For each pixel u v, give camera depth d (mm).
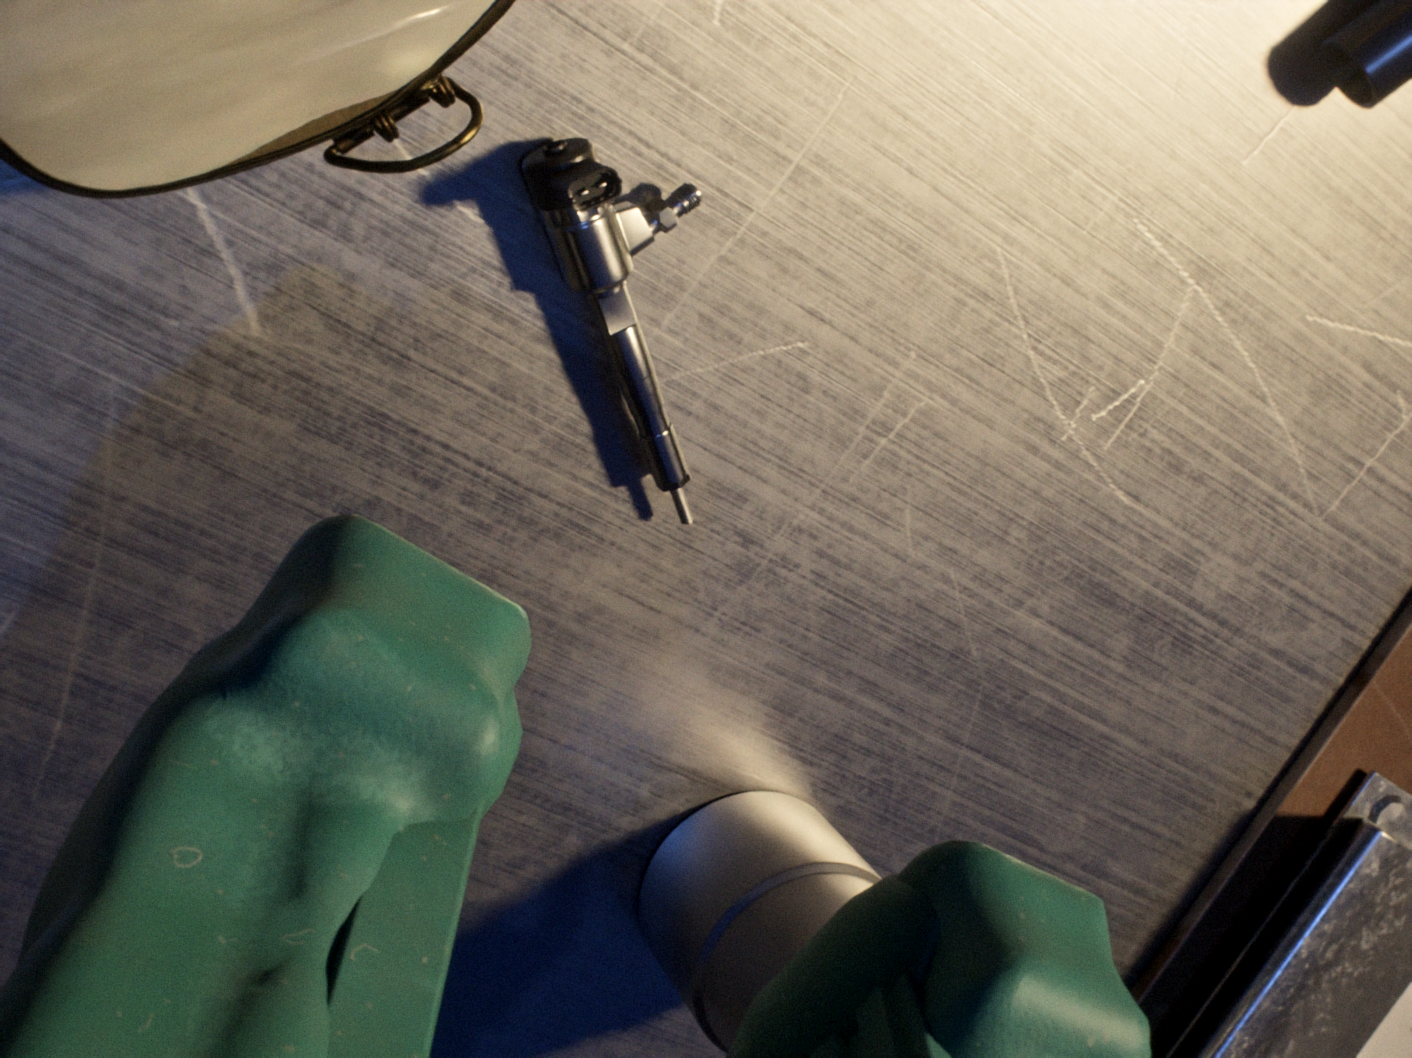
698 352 229
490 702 102
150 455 208
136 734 99
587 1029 258
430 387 218
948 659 259
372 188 207
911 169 231
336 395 214
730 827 246
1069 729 272
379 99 188
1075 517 259
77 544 209
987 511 253
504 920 247
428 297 214
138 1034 81
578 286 213
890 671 256
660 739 246
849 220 230
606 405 227
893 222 233
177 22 174
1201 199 249
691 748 249
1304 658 285
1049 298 245
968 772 268
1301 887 294
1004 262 241
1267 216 254
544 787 242
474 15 188
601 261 211
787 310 231
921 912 120
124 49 173
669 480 226
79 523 208
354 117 188
